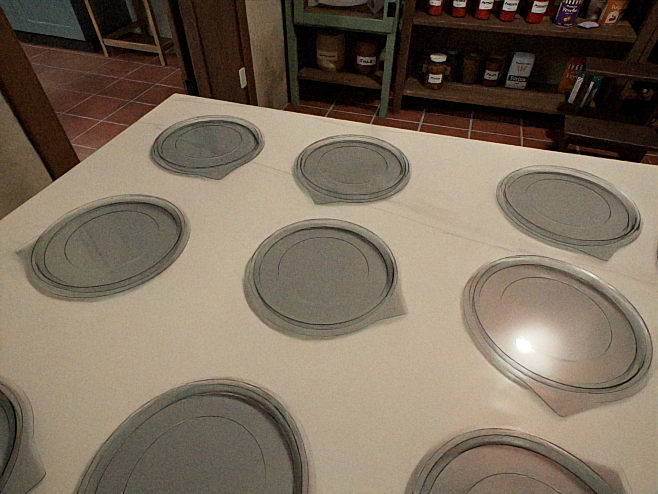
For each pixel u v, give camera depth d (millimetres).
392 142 460
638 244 345
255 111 510
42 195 386
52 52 3024
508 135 2252
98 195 387
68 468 221
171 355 268
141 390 251
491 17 2083
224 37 1818
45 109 1015
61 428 235
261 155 439
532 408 245
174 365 263
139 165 423
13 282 311
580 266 327
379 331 282
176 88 2640
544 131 2280
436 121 2360
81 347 272
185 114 502
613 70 1809
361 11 2139
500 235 352
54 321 286
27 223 358
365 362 265
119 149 444
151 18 2686
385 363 264
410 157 438
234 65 1892
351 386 253
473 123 2344
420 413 242
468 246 342
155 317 289
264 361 265
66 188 394
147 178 407
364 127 483
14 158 984
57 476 218
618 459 226
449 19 2063
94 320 287
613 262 330
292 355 268
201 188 396
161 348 271
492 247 341
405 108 2473
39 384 254
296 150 446
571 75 2217
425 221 364
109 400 247
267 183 403
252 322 286
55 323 285
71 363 264
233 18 1751
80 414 241
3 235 347
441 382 256
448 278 316
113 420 238
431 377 258
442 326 285
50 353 269
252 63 1953
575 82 2132
